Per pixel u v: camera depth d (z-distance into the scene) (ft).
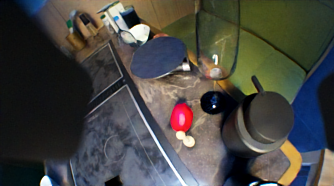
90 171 0.860
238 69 2.163
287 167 0.500
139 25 1.581
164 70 0.860
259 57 2.158
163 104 1.022
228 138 0.571
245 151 0.456
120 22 1.664
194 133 0.836
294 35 1.544
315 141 1.797
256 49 2.266
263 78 1.904
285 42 1.836
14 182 0.888
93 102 1.309
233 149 0.559
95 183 0.790
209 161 0.709
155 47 1.026
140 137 0.930
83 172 0.866
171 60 0.892
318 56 1.225
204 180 0.651
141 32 1.625
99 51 1.887
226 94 0.914
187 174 0.695
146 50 1.039
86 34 2.578
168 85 1.106
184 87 1.051
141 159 0.835
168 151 0.809
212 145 0.758
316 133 1.878
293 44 1.671
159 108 1.013
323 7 0.710
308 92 2.510
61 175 0.879
